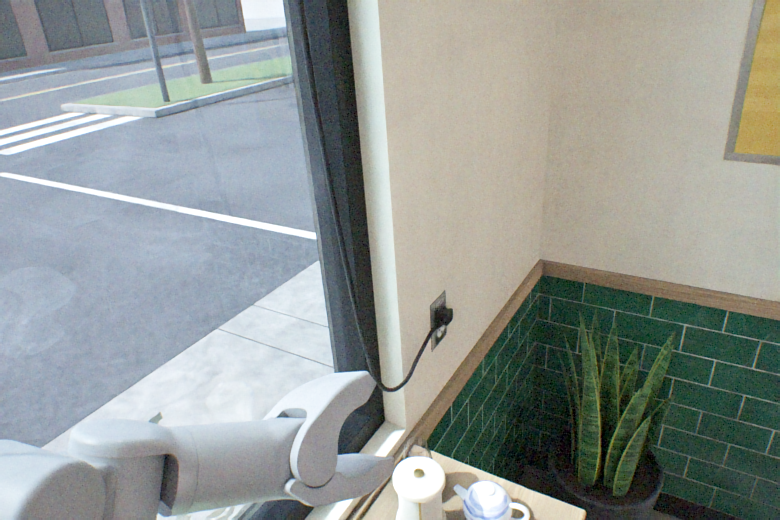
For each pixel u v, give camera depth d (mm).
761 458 1670
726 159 1389
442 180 1052
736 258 1481
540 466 2173
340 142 838
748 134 1342
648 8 1347
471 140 1136
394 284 971
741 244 1460
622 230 1617
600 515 1525
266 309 3471
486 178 1252
